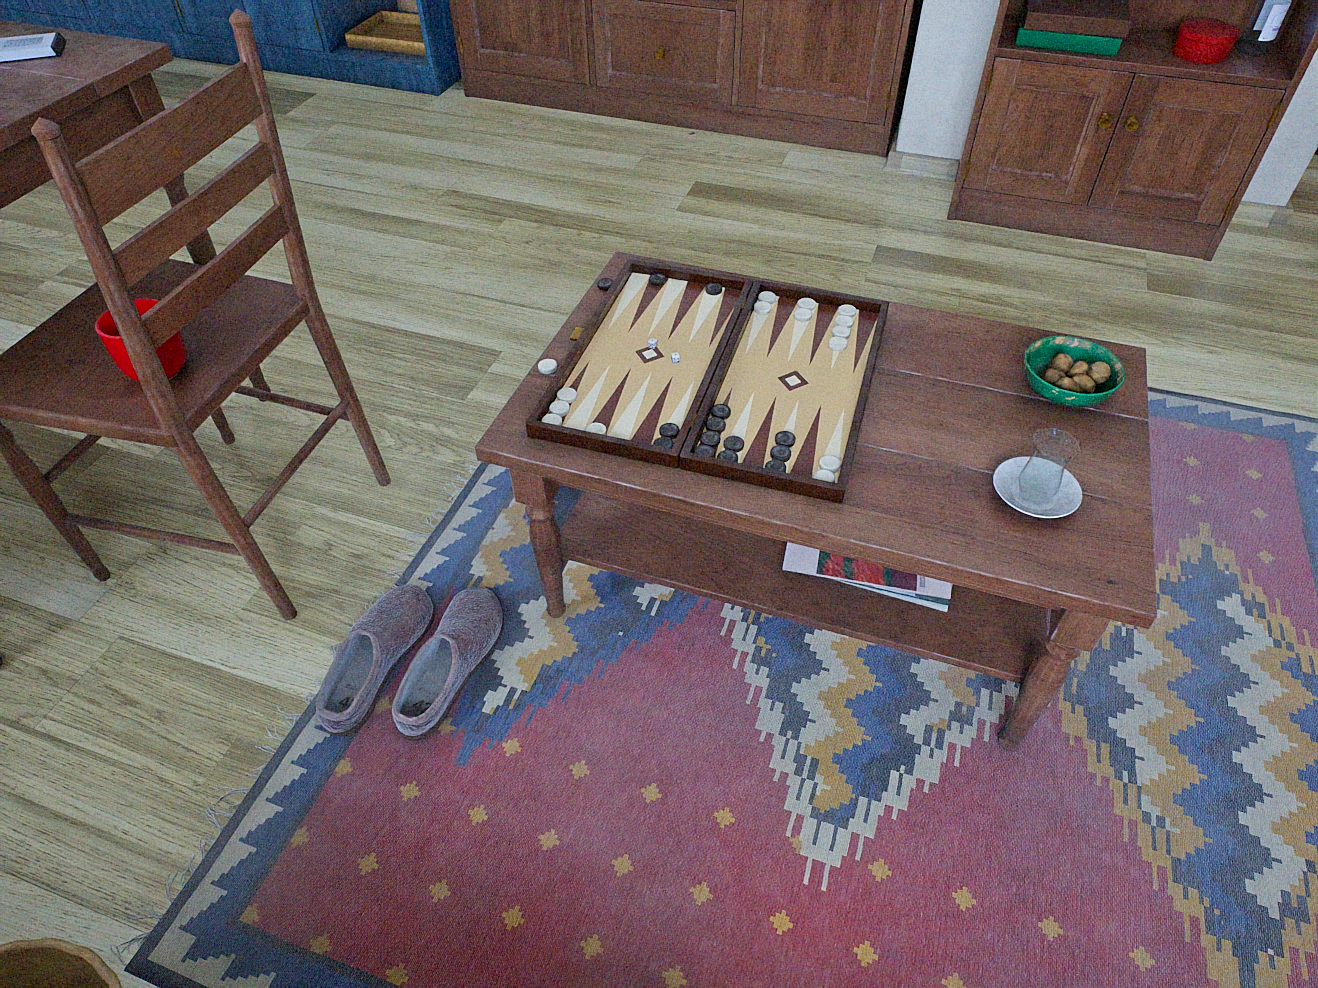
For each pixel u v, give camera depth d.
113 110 1.483
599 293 1.512
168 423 1.253
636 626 1.566
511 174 2.754
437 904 1.243
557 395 1.300
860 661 1.513
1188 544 1.688
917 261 2.393
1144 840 1.298
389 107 3.105
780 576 1.466
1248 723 1.427
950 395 1.319
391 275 2.363
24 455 1.434
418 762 1.392
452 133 2.958
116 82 1.425
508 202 2.632
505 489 1.802
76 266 2.405
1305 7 2.074
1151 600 1.056
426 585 1.634
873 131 2.774
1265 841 1.295
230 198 1.240
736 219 2.554
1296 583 1.622
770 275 2.351
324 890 1.256
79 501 1.795
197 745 1.419
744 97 2.829
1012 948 1.198
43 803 1.354
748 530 1.248
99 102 1.456
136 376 1.309
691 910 1.234
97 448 1.903
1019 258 2.400
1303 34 2.043
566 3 2.814
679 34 2.764
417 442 1.909
